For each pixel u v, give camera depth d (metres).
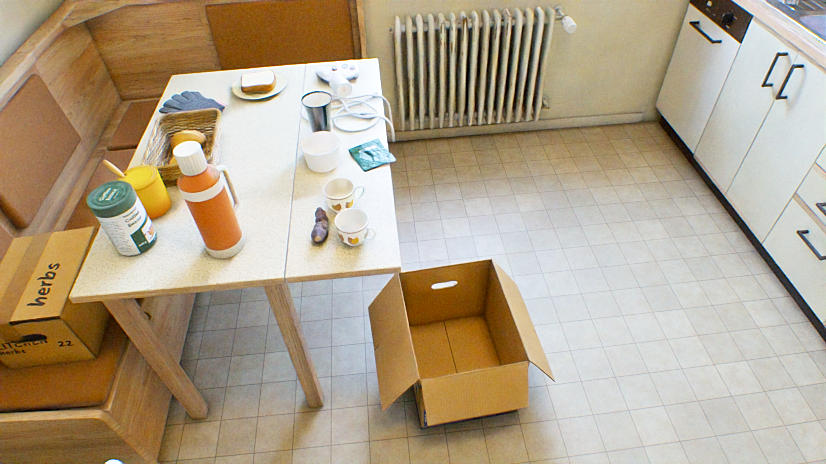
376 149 1.489
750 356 1.819
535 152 2.706
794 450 1.575
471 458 1.600
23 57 1.703
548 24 2.292
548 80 2.645
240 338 1.936
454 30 2.249
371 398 1.752
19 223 1.593
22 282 1.293
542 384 1.771
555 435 1.643
